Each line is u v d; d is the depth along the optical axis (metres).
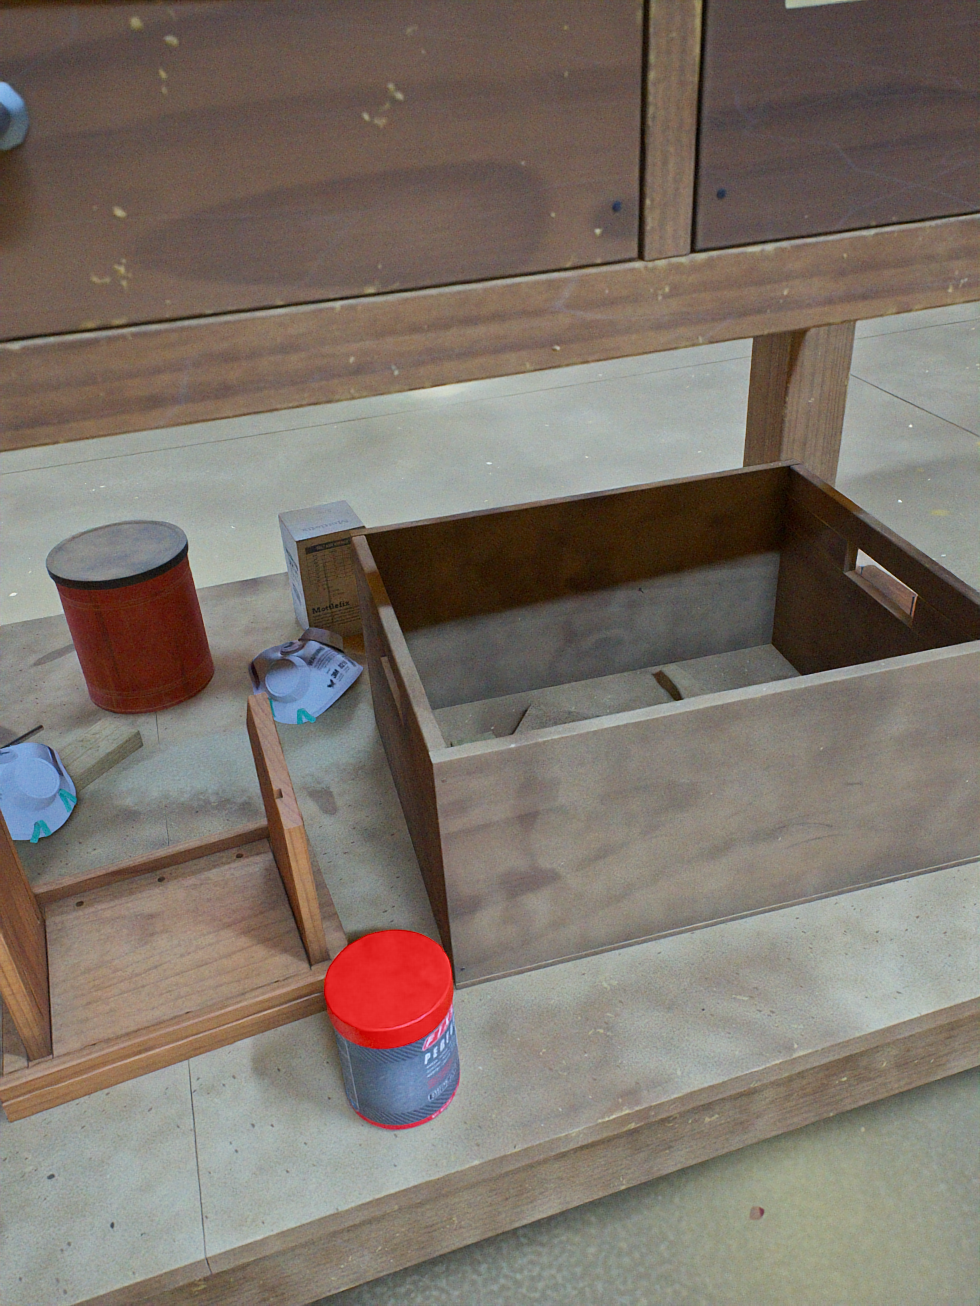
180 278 0.349
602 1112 0.662
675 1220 0.776
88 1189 0.638
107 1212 0.626
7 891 0.690
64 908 0.808
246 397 0.374
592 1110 0.663
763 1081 0.691
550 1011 0.727
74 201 0.329
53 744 1.019
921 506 1.747
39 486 2.013
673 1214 0.780
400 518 1.813
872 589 0.904
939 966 0.744
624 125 0.369
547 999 0.736
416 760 0.724
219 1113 0.675
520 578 0.975
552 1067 0.690
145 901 0.809
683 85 0.369
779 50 0.373
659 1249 0.760
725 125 0.380
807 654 1.022
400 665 0.733
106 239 0.337
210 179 0.338
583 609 1.010
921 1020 0.714
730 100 0.376
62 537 1.816
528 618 0.999
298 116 0.337
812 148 0.394
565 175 0.371
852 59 0.383
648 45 0.360
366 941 0.662
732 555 1.024
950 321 2.598
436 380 0.393
